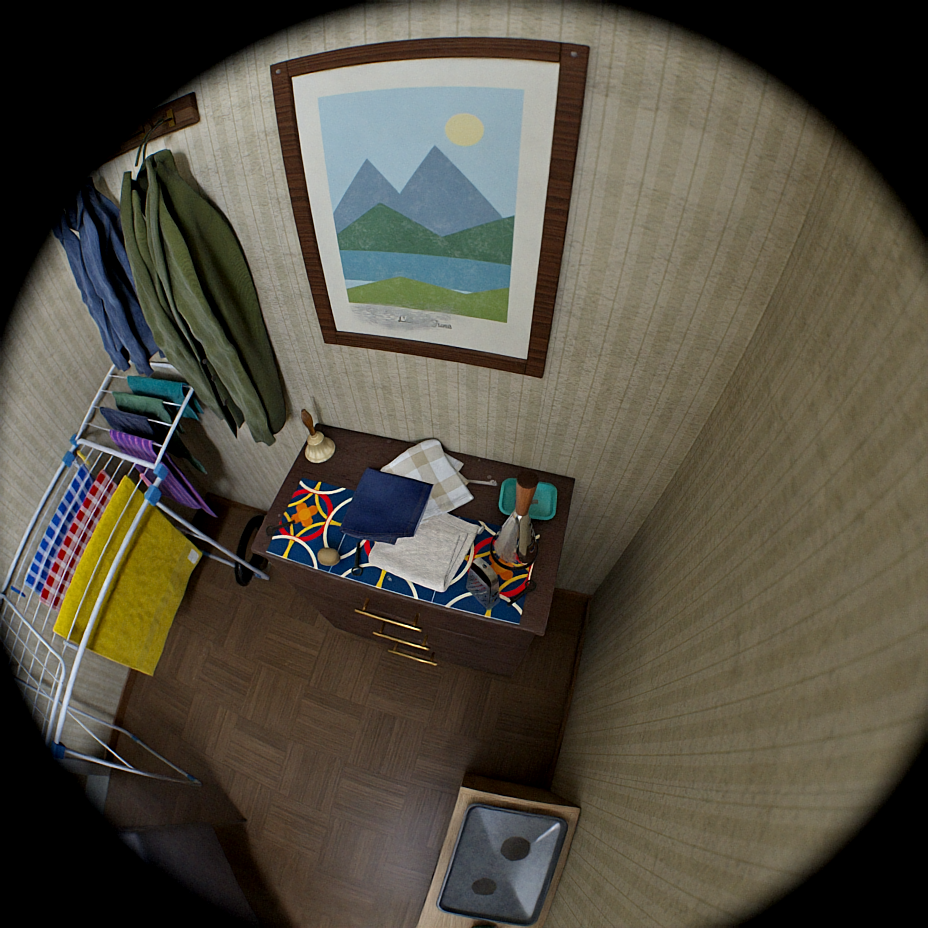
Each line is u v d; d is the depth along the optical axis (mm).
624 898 459
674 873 383
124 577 976
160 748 1297
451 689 1570
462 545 998
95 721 1152
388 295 766
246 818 1205
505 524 916
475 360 847
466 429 1066
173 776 1240
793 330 494
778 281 542
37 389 829
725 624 559
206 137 493
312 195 599
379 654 1629
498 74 389
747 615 502
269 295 826
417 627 1029
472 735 1478
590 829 769
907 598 224
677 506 932
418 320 803
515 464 1135
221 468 1630
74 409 1017
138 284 609
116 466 1285
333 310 821
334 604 1244
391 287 749
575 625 1716
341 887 1097
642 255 595
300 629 1659
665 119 398
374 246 678
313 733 1440
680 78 337
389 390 1012
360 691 1546
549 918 700
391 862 1182
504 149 492
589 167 496
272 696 1501
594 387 857
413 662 1619
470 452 1139
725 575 606
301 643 1628
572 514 1265
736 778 376
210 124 470
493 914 721
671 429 891
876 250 282
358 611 1042
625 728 835
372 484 1068
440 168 535
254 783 1295
